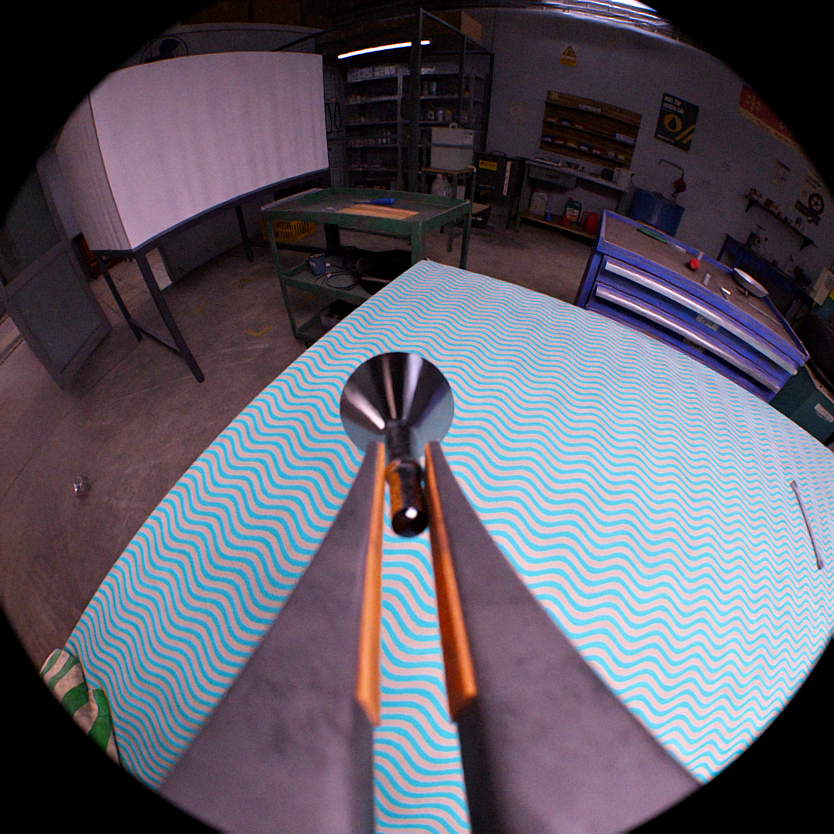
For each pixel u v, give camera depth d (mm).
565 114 2240
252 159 1137
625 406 454
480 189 2965
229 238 2802
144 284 2518
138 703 155
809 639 154
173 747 134
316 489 355
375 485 77
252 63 745
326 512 338
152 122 587
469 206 1049
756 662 174
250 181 1205
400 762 172
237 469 364
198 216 1067
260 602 266
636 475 373
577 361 518
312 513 336
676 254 679
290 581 284
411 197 1136
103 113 377
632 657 227
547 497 356
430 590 288
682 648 220
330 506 342
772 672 153
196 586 264
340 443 397
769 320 510
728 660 192
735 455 391
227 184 1101
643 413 446
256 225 3031
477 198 3524
